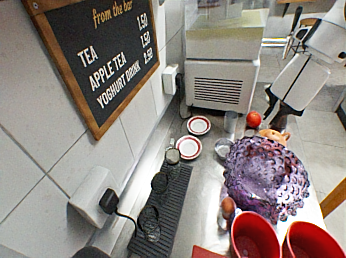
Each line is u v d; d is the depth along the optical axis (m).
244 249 0.404
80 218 0.349
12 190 0.226
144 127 0.569
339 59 0.345
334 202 0.623
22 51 0.216
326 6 2.573
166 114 0.710
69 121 0.294
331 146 1.625
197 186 0.546
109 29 0.339
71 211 0.325
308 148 1.647
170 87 0.659
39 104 0.243
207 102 0.776
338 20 0.323
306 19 2.561
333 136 1.703
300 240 0.381
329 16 0.338
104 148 0.390
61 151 0.287
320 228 0.337
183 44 0.854
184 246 0.434
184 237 0.448
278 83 0.439
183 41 0.847
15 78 0.212
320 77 0.376
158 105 0.657
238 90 0.679
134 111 0.494
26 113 0.229
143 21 0.454
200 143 0.652
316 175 1.447
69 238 0.329
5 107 0.207
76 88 0.281
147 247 0.437
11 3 0.199
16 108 0.218
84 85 0.300
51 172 0.275
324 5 2.575
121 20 0.370
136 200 0.543
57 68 0.255
